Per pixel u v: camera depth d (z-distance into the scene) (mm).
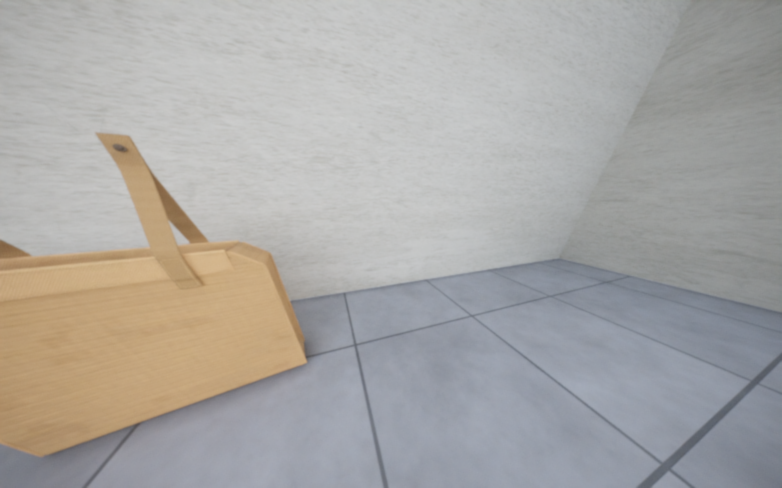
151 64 368
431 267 879
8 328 207
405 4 442
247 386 385
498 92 604
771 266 622
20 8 303
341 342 504
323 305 683
